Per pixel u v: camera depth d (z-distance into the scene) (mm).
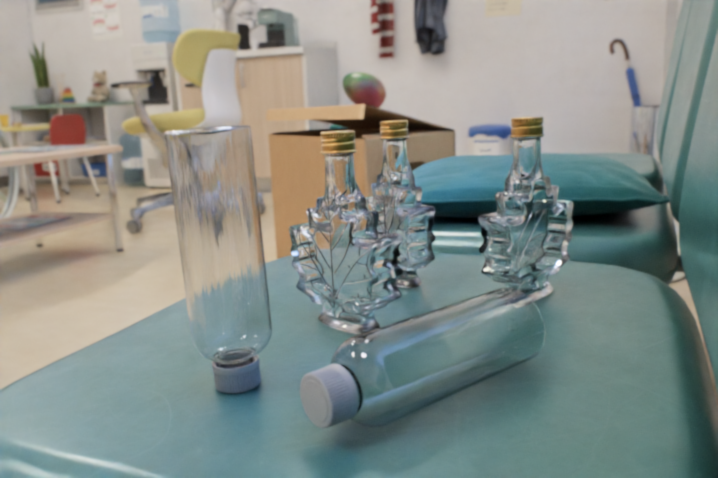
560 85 3854
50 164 4203
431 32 4040
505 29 3905
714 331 359
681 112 948
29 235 2353
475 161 928
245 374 388
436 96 4155
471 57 4018
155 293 2138
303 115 1794
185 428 347
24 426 361
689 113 667
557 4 3765
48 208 4013
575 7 3732
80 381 420
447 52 4068
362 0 4206
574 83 3822
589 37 3738
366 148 1595
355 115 1596
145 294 2132
